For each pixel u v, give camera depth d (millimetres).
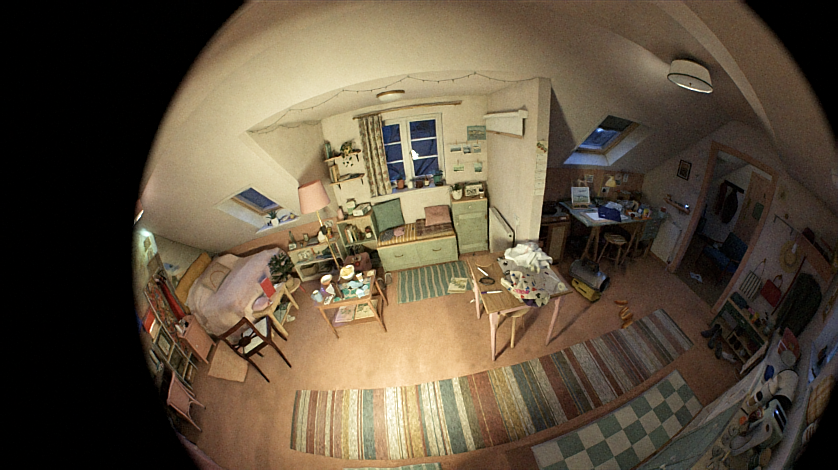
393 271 2938
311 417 1200
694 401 1280
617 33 714
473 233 3141
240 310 1347
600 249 3427
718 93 859
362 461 1027
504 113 1785
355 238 2700
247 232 1933
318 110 1283
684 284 2666
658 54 783
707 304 2277
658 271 2941
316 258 2634
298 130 1434
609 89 1275
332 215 2565
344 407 1373
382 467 1028
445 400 1566
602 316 2291
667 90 1157
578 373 1753
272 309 1682
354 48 640
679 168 2369
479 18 671
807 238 560
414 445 1225
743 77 201
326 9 287
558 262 3075
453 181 2945
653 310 2307
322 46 519
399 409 1457
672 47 596
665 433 1131
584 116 1646
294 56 466
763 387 471
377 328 2133
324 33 445
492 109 2272
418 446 1223
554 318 1763
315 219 2492
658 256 3050
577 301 2496
